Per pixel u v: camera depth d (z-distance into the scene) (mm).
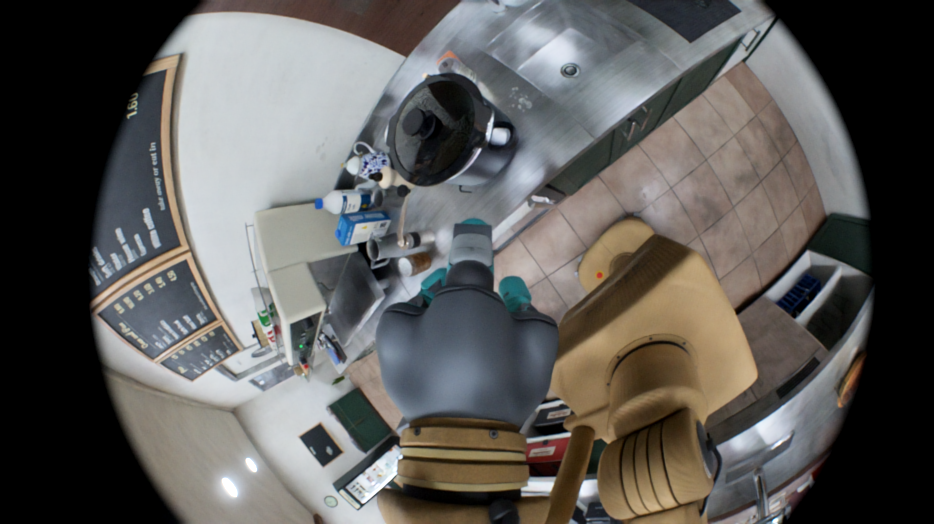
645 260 372
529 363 100
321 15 184
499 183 562
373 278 816
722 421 422
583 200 1242
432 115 350
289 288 545
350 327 991
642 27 225
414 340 97
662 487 94
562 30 447
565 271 1418
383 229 804
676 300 248
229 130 265
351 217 672
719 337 213
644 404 195
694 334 238
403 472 61
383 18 296
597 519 573
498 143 407
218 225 445
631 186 1072
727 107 532
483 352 83
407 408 87
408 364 95
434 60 531
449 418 76
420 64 527
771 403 239
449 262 113
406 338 99
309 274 621
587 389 354
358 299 857
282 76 278
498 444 69
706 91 579
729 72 385
